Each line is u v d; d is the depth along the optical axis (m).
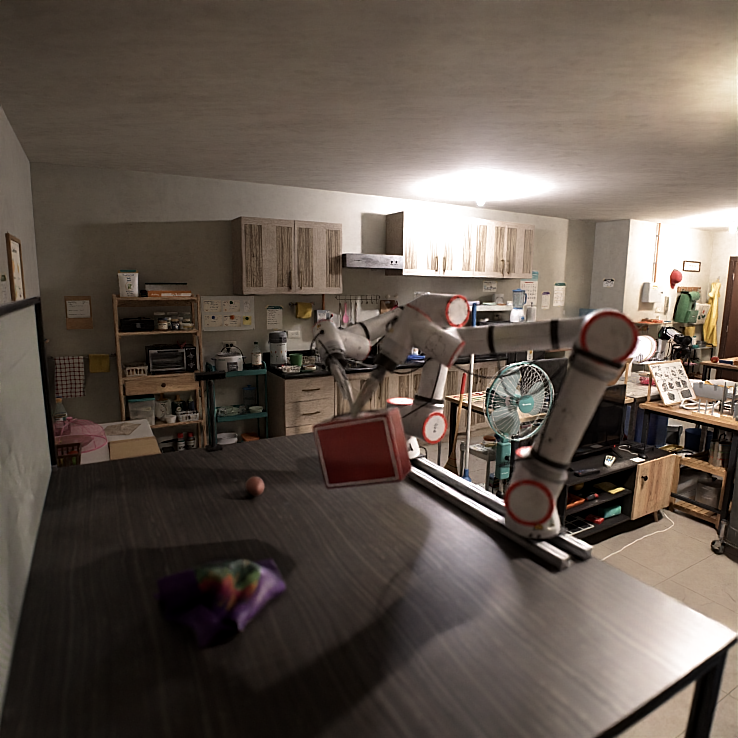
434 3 1.467
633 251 6.167
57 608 1.035
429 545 1.334
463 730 0.764
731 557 2.893
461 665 0.903
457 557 1.275
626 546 3.031
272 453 2.044
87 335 3.776
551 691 0.840
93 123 2.604
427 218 4.774
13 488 1.082
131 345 3.945
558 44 1.702
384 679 0.869
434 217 4.812
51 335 3.654
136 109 2.401
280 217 4.384
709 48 1.671
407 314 1.282
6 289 2.186
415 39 1.697
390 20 1.572
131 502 1.562
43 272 3.565
